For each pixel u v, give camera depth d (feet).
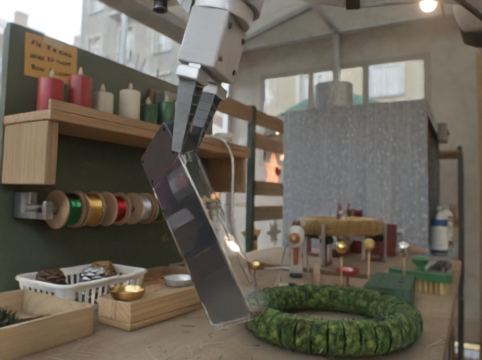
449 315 2.556
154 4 1.477
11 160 2.546
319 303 2.595
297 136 6.283
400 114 5.550
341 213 4.706
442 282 3.099
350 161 5.849
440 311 2.651
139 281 2.853
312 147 6.150
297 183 6.229
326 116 6.074
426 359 1.833
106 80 3.365
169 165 1.437
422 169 5.362
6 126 2.601
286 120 6.393
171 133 1.382
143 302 2.240
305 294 2.590
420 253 4.814
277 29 11.198
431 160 7.280
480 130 8.088
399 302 2.232
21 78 2.719
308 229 4.297
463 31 1.809
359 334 1.802
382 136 5.650
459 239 7.084
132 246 3.590
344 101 6.858
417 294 3.142
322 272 3.969
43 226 2.845
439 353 1.906
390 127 5.605
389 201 5.544
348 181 5.844
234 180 4.433
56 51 2.954
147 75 3.792
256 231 8.461
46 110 2.386
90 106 2.826
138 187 3.668
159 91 3.885
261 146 8.165
